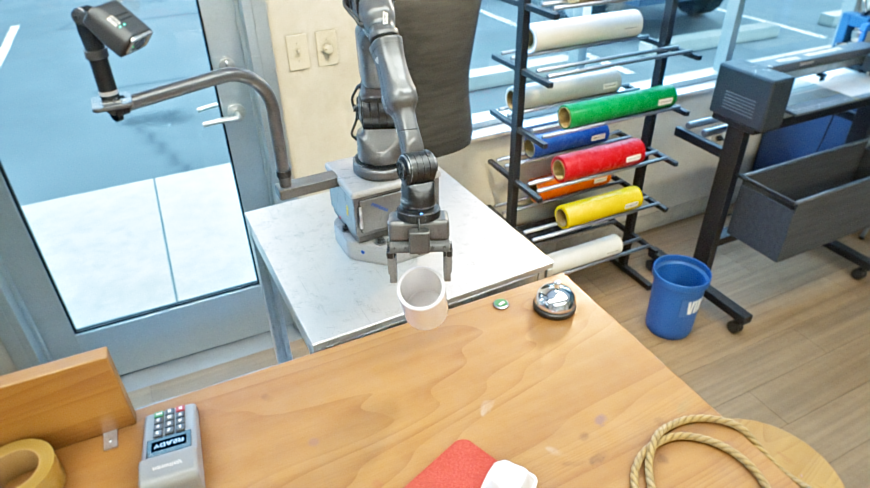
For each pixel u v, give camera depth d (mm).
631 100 2247
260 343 2575
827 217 2337
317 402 1002
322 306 1208
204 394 1020
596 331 1135
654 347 2519
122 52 854
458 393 1014
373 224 1291
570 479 873
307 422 968
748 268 2968
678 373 2394
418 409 987
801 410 2224
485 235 1415
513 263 1320
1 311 1982
